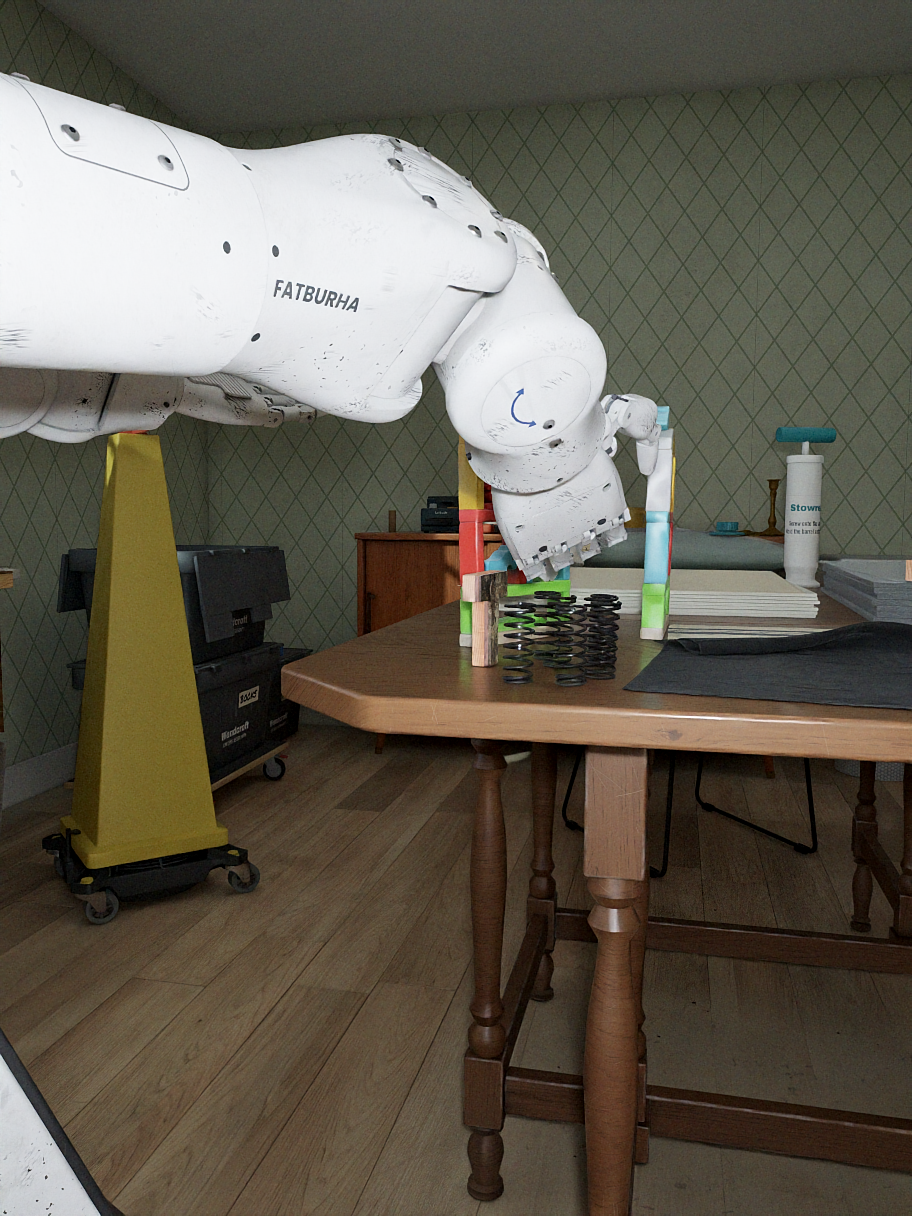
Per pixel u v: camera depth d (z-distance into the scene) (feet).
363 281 1.163
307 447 12.991
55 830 8.777
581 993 5.820
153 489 7.088
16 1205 1.483
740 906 7.150
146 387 2.553
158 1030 5.375
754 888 7.502
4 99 0.810
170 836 7.093
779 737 1.814
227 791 10.058
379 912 6.994
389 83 11.351
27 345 0.900
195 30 10.156
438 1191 4.102
